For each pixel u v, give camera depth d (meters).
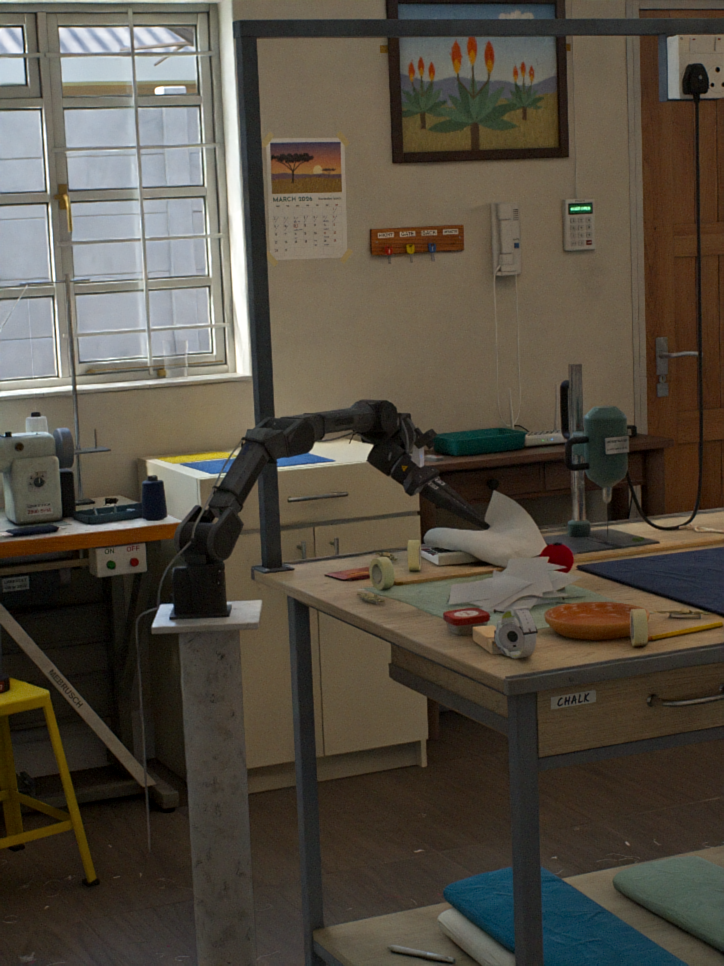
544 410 5.927
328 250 5.575
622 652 2.840
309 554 5.092
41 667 4.880
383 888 4.408
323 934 3.616
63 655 5.393
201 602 3.219
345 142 5.558
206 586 3.214
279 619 5.078
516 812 2.818
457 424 5.811
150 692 5.510
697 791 5.010
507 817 4.868
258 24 3.446
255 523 5.019
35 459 4.922
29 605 5.171
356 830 4.818
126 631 5.169
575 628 2.914
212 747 3.235
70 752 5.417
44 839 4.850
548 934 3.307
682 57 3.743
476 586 3.234
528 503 5.942
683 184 6.051
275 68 5.448
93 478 5.369
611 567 3.433
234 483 3.273
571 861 4.532
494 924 3.396
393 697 5.242
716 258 6.132
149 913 4.315
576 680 2.748
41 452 4.936
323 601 3.297
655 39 5.940
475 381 5.819
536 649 2.880
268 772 5.169
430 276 5.718
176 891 4.445
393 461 3.633
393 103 5.584
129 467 5.408
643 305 6.023
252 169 3.469
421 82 5.626
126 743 5.317
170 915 4.297
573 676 2.743
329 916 4.251
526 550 3.460
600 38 5.858
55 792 5.066
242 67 3.441
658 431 6.107
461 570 3.460
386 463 3.637
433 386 5.764
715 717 2.931
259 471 3.313
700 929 3.482
